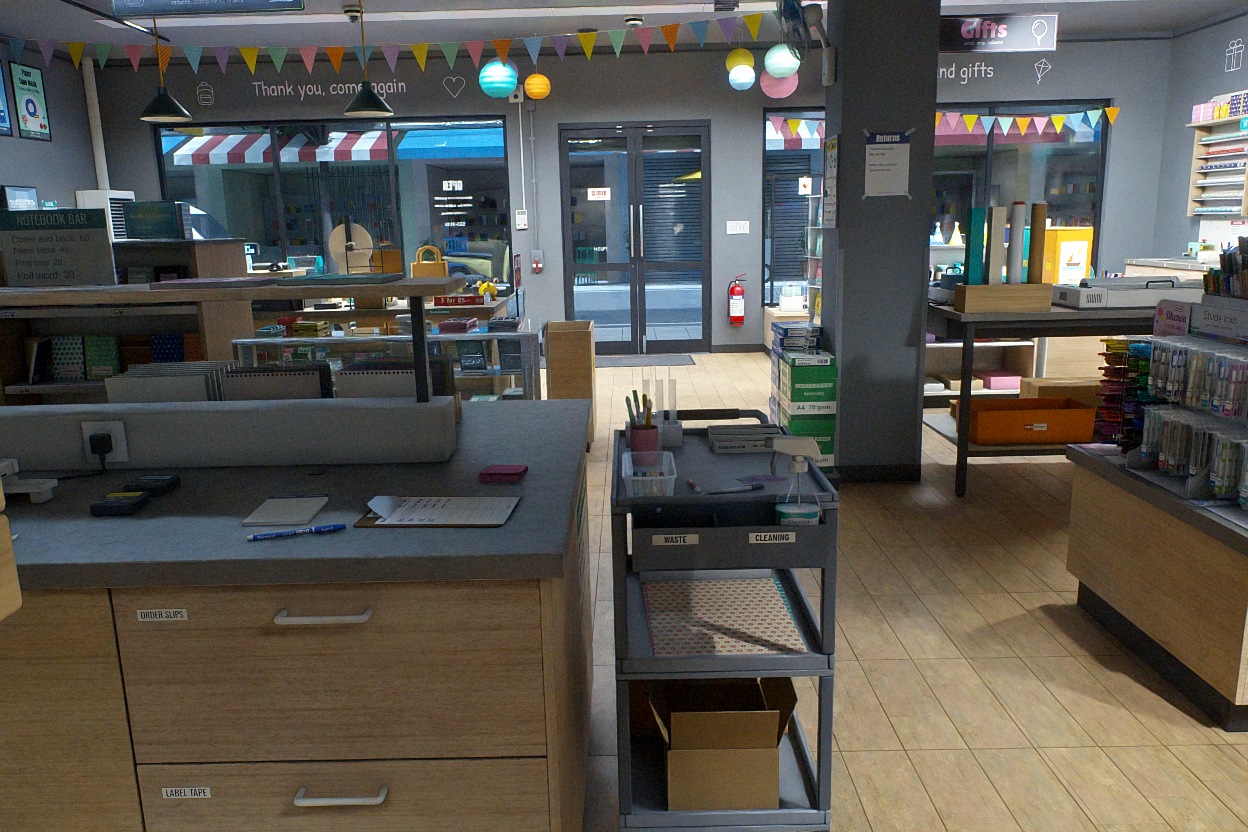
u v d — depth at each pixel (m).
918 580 3.581
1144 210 9.329
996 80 9.080
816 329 4.972
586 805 2.255
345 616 1.375
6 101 7.847
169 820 1.484
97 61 9.093
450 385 2.242
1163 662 2.790
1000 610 3.295
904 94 4.505
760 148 9.226
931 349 7.114
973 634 3.114
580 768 1.994
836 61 4.618
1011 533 4.075
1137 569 2.880
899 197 4.607
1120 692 2.719
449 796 1.472
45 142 8.375
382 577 1.374
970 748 2.455
